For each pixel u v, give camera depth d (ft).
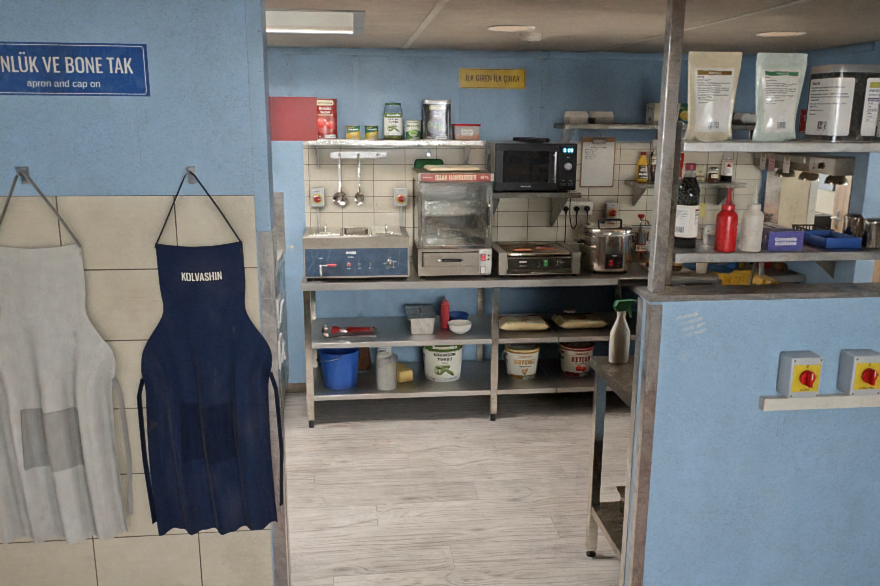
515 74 15.880
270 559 7.697
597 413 10.220
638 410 7.959
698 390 7.820
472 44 14.469
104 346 6.952
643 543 8.143
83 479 7.239
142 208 6.786
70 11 6.363
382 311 16.708
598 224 15.310
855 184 13.887
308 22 12.433
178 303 6.991
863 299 7.802
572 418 15.597
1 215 6.607
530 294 17.009
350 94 15.602
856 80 7.838
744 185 16.148
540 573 10.331
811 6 9.089
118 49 6.462
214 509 7.421
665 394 7.787
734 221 7.884
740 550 8.314
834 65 7.843
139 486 7.365
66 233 6.760
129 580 7.573
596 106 16.233
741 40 13.289
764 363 7.837
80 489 7.238
